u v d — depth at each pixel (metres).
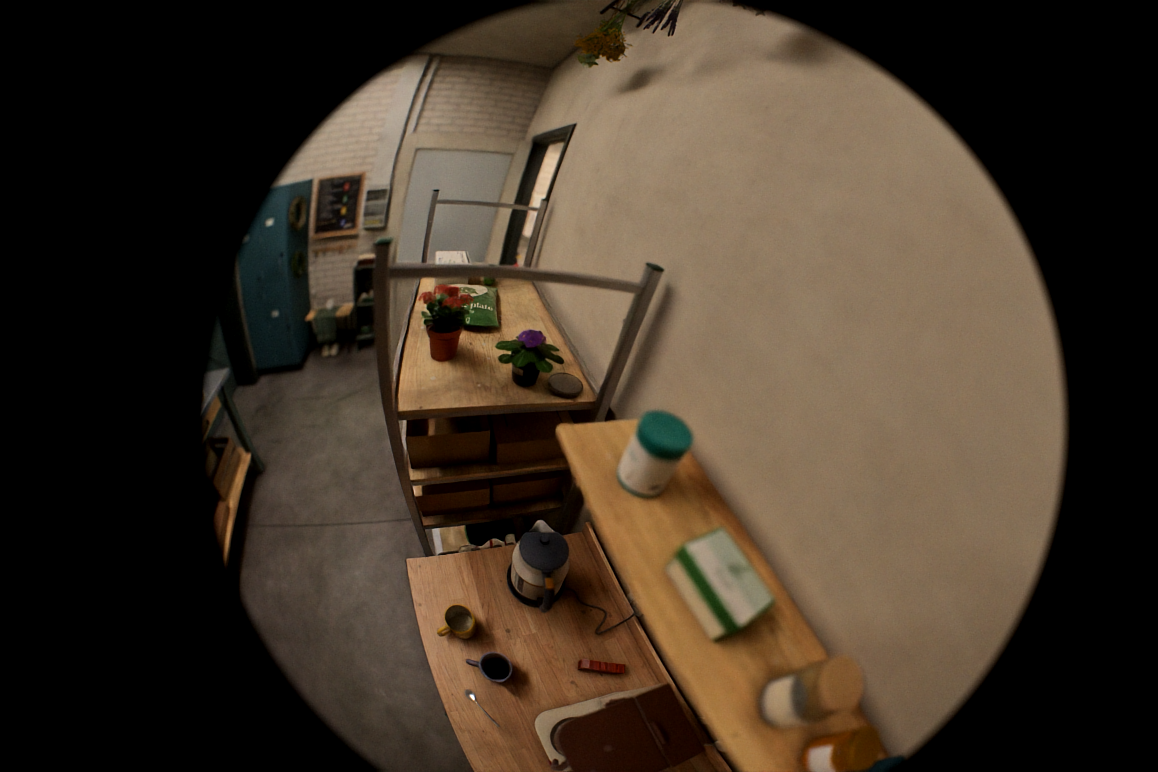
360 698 0.715
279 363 1.686
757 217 0.458
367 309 2.412
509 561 0.887
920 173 0.205
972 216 0.167
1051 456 0.124
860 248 0.324
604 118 0.857
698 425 0.631
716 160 0.501
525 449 0.893
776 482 0.487
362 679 0.803
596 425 0.616
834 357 0.390
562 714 0.564
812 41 0.210
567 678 0.675
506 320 1.017
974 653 0.162
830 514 0.405
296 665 0.597
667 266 0.667
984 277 0.181
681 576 0.405
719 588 0.362
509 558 0.895
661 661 0.777
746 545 0.514
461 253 1.139
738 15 0.284
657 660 0.741
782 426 0.474
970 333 0.216
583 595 0.891
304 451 1.498
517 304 1.133
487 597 0.775
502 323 0.994
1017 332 0.157
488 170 1.729
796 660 0.360
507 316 1.040
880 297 0.317
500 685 0.594
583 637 0.787
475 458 0.843
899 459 0.316
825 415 0.410
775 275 0.453
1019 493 0.163
